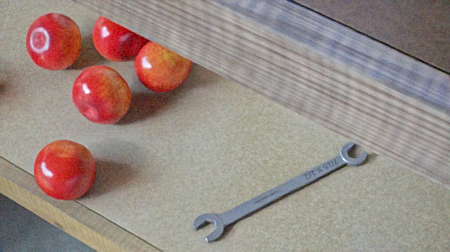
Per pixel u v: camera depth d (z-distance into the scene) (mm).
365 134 410
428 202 936
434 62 380
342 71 385
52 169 929
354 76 383
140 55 986
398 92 374
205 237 934
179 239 934
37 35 1011
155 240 936
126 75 1034
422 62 380
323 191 950
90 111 980
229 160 974
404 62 380
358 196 944
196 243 931
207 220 939
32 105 1023
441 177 402
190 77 1027
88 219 951
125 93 975
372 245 918
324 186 952
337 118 413
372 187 948
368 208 937
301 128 987
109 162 982
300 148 975
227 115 1001
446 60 380
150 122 1003
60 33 1004
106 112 969
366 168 959
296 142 979
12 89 1035
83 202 961
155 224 944
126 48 1012
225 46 421
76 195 943
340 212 937
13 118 1016
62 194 937
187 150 983
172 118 1003
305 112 424
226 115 1001
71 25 1014
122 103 973
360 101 394
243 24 400
